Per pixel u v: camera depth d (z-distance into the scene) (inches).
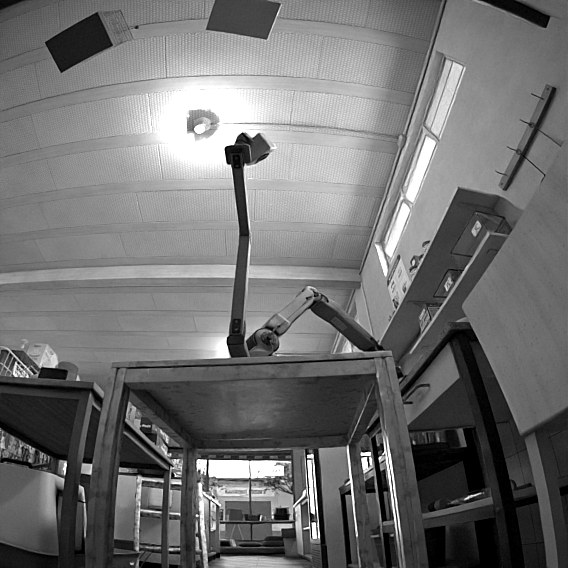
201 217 113.56
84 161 86.71
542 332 20.18
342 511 87.68
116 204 103.61
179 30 57.28
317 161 98.05
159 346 182.62
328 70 72.04
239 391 32.27
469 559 53.84
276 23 59.07
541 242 19.45
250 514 231.45
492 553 46.50
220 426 40.88
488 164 52.90
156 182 98.71
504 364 24.29
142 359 193.64
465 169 60.71
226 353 192.45
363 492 41.35
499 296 24.55
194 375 27.11
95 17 32.10
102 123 77.00
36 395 30.89
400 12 55.88
